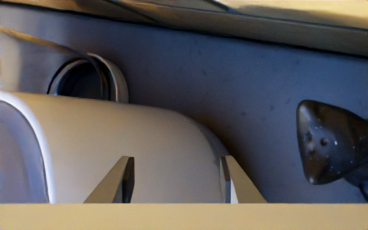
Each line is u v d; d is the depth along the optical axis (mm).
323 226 126
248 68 454
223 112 461
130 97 514
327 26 352
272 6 326
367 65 404
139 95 508
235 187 213
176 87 488
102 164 328
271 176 433
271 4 322
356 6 280
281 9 328
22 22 602
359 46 379
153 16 473
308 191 416
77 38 557
